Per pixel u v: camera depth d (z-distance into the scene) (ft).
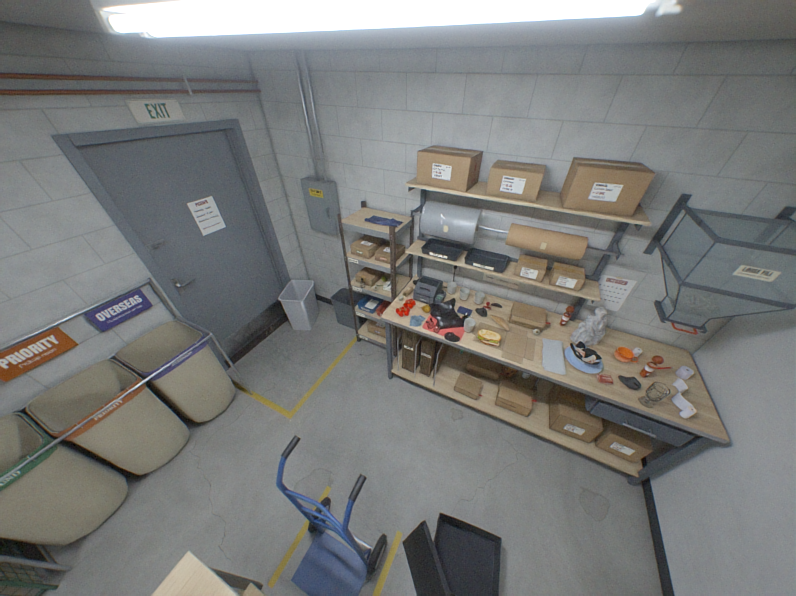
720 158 4.480
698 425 4.977
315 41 4.873
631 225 5.518
